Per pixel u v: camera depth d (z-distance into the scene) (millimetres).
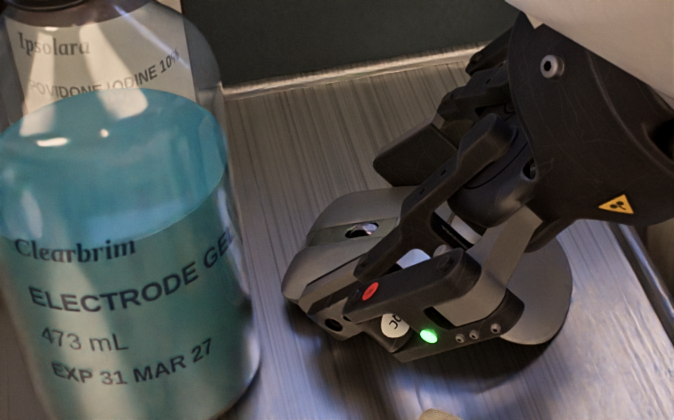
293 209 512
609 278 471
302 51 665
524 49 356
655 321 454
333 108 559
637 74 139
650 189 346
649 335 449
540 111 350
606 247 484
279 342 459
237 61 661
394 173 487
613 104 332
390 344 399
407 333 399
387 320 396
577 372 439
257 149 542
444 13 667
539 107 350
